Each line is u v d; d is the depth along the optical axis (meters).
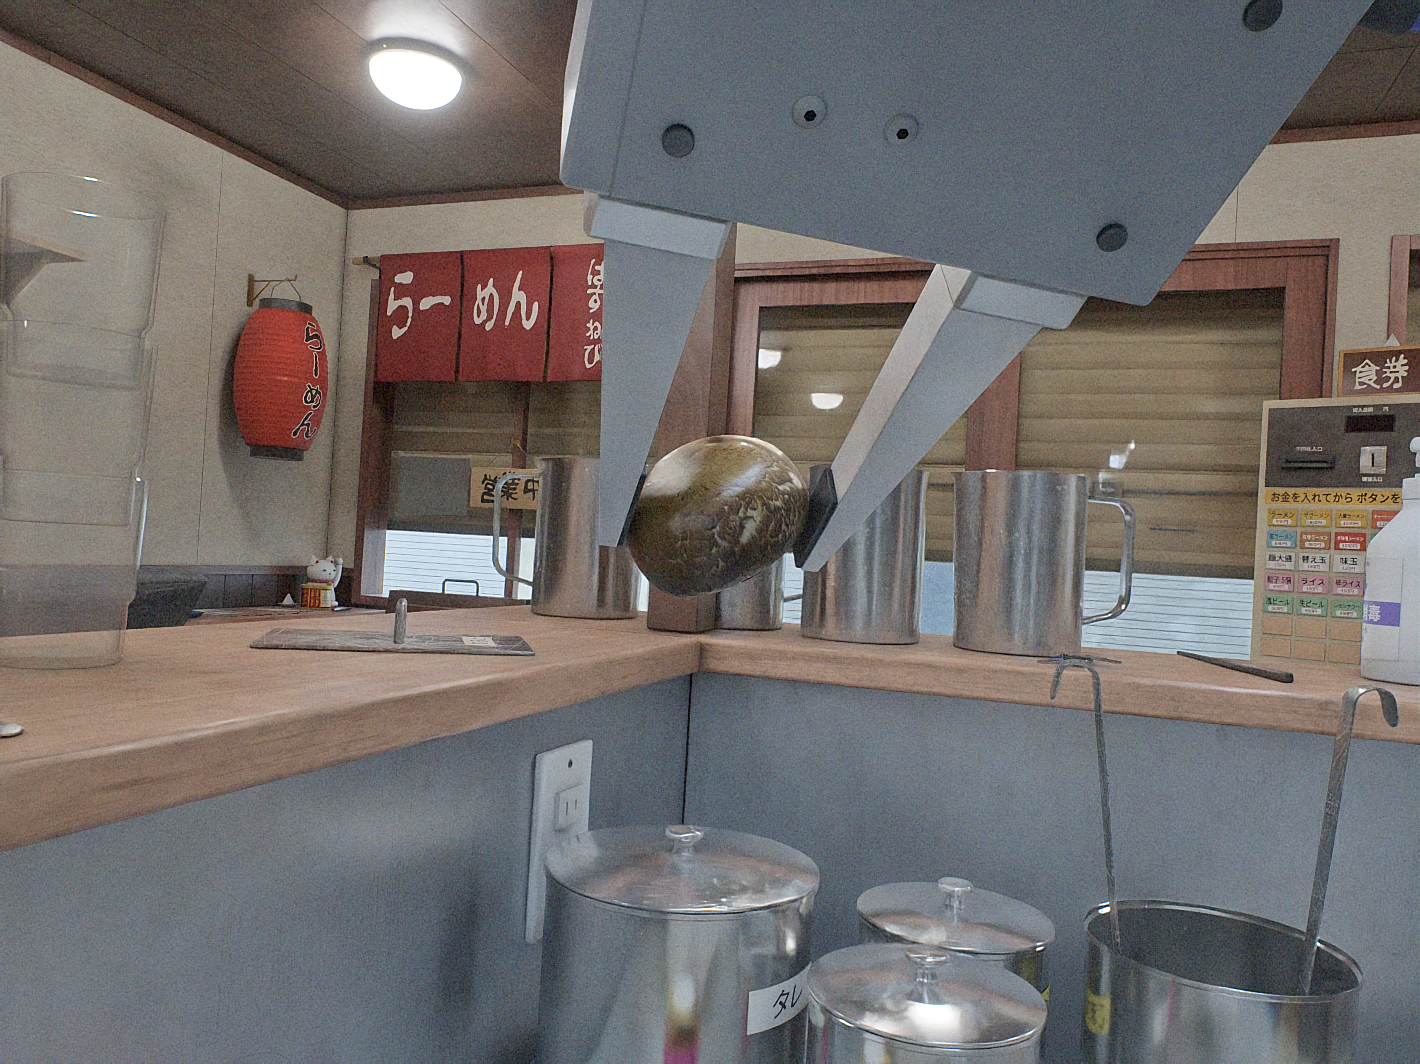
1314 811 0.748
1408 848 0.728
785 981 0.553
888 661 0.827
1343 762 0.584
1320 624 2.335
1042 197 0.207
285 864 0.455
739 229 3.359
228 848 0.424
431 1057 0.568
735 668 0.871
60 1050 0.357
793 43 0.180
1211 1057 0.519
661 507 0.295
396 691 0.496
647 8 0.174
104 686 0.459
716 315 0.920
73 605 1.591
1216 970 0.639
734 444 0.308
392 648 0.651
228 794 0.422
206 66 2.812
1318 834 0.747
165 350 3.168
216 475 3.377
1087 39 0.182
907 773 0.849
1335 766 0.592
